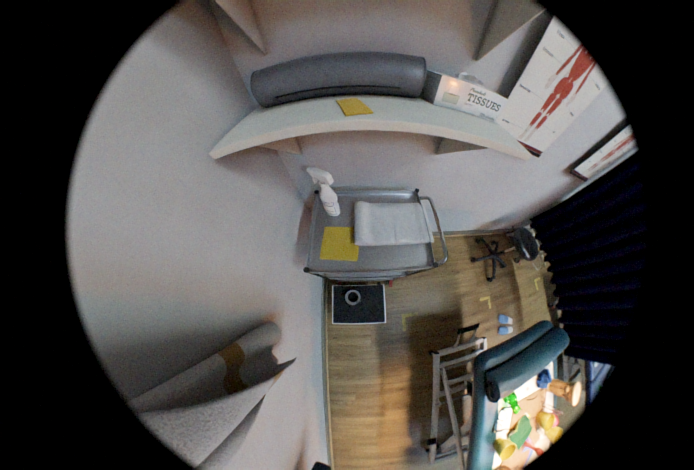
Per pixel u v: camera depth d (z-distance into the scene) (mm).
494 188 631
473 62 166
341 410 657
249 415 102
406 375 798
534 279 1029
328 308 1088
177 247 134
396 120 168
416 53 183
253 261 345
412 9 95
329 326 1019
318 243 540
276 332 302
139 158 63
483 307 997
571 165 309
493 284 1085
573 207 470
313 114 188
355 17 120
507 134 196
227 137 190
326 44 171
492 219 1022
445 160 506
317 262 507
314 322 802
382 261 505
